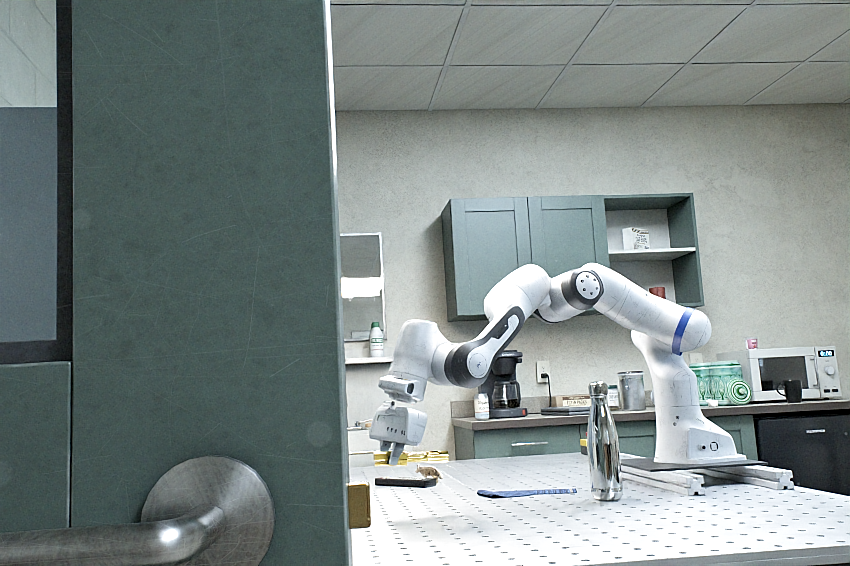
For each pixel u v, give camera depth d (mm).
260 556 384
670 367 2123
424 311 4368
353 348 4295
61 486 391
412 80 4082
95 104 416
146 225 409
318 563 391
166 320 403
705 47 3885
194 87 420
